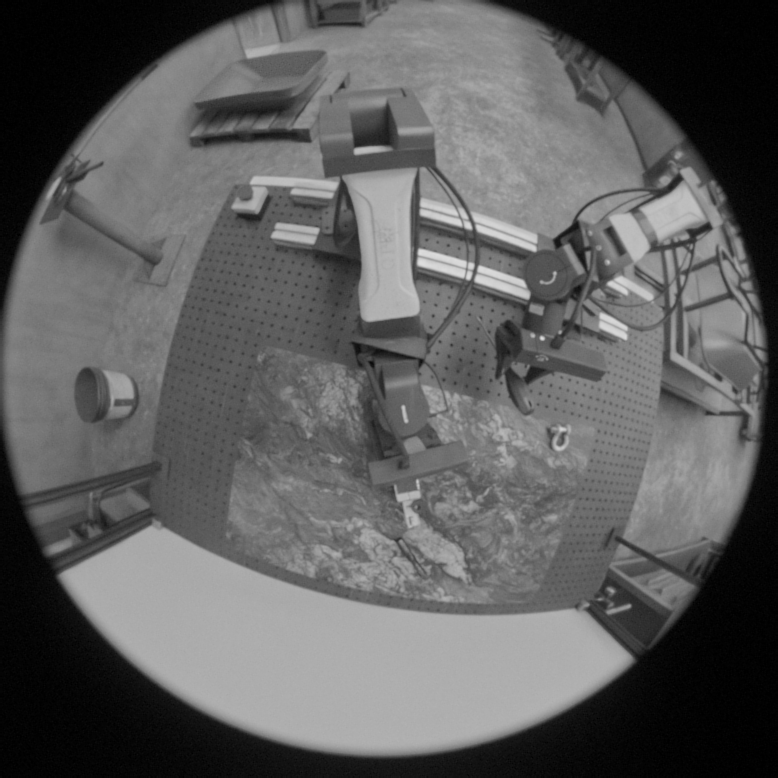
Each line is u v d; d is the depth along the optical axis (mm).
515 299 622
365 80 1564
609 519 599
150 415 1381
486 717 224
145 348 1408
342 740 168
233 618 399
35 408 822
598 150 1543
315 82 1414
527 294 598
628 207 1502
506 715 219
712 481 1350
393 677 346
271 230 647
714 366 799
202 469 606
